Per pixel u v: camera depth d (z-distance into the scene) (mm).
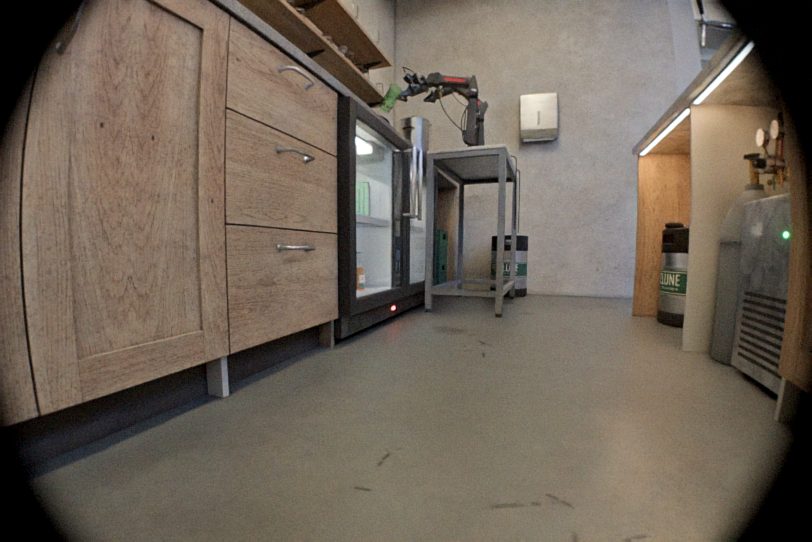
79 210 519
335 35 2145
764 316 823
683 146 1673
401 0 3170
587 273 2847
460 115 3086
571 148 2810
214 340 786
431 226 2005
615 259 2767
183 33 663
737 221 1009
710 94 1059
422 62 3157
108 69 534
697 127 1160
